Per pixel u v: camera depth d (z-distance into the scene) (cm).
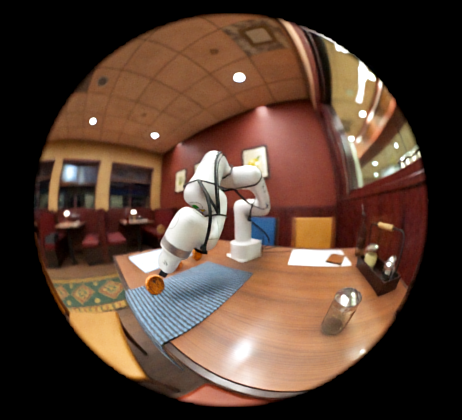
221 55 64.8
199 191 28.3
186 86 117.6
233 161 212.2
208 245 27.9
